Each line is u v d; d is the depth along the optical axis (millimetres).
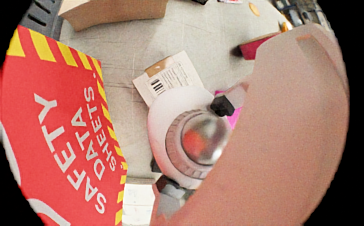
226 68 248
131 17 163
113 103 200
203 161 62
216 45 230
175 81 167
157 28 192
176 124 84
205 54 228
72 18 93
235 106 86
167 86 166
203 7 202
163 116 94
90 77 134
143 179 241
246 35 247
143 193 228
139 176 246
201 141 61
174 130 81
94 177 90
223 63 243
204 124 65
